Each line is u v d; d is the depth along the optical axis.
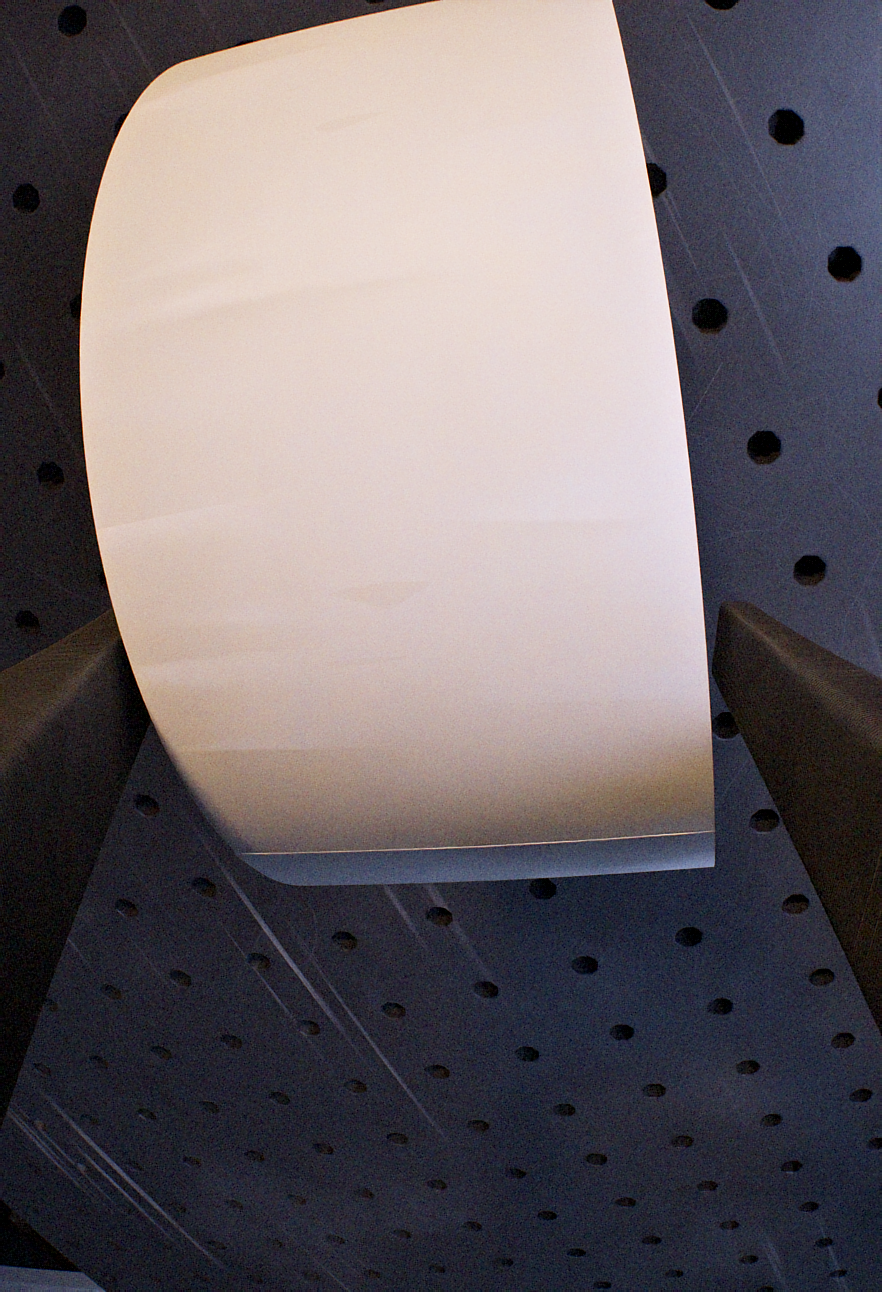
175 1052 0.280
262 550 0.085
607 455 0.077
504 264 0.077
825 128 0.152
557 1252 0.299
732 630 0.109
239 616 0.087
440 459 0.080
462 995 0.249
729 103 0.154
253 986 0.261
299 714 0.091
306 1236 0.317
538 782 0.093
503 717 0.088
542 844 0.101
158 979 0.267
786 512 0.183
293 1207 0.309
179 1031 0.275
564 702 0.086
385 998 0.254
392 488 0.081
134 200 0.087
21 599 0.220
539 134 0.078
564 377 0.077
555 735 0.088
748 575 0.190
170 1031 0.276
